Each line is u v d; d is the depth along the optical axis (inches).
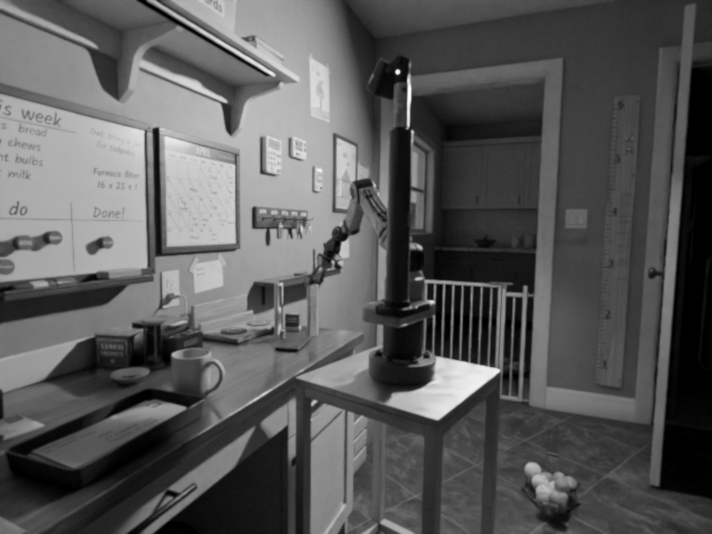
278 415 41.94
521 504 70.11
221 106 61.61
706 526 65.49
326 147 93.42
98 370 42.86
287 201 79.45
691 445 90.33
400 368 39.46
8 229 36.73
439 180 208.99
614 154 98.42
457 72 110.09
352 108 105.73
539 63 102.86
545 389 107.48
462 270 201.16
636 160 96.91
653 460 74.92
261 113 70.69
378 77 36.90
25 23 37.65
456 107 183.90
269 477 45.11
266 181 72.88
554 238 104.92
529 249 191.15
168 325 46.70
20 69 37.44
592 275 102.38
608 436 93.78
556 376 106.93
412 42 114.55
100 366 43.49
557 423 99.75
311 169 87.52
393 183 36.49
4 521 20.77
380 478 53.05
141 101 49.08
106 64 44.89
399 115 36.23
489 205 204.35
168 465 27.58
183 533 47.82
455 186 210.04
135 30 44.67
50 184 39.77
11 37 36.70
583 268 102.99
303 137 83.91
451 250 200.72
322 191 92.57
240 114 62.80
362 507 68.79
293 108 79.96
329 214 96.30
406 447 87.84
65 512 21.72
